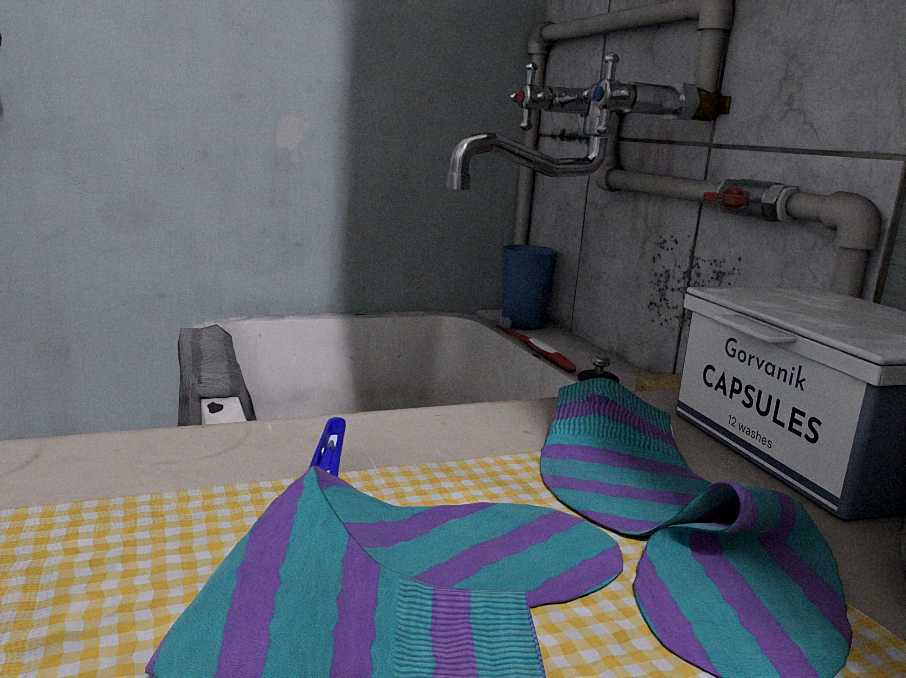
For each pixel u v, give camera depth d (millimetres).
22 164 815
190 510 304
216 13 845
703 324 428
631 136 829
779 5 632
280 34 877
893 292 556
